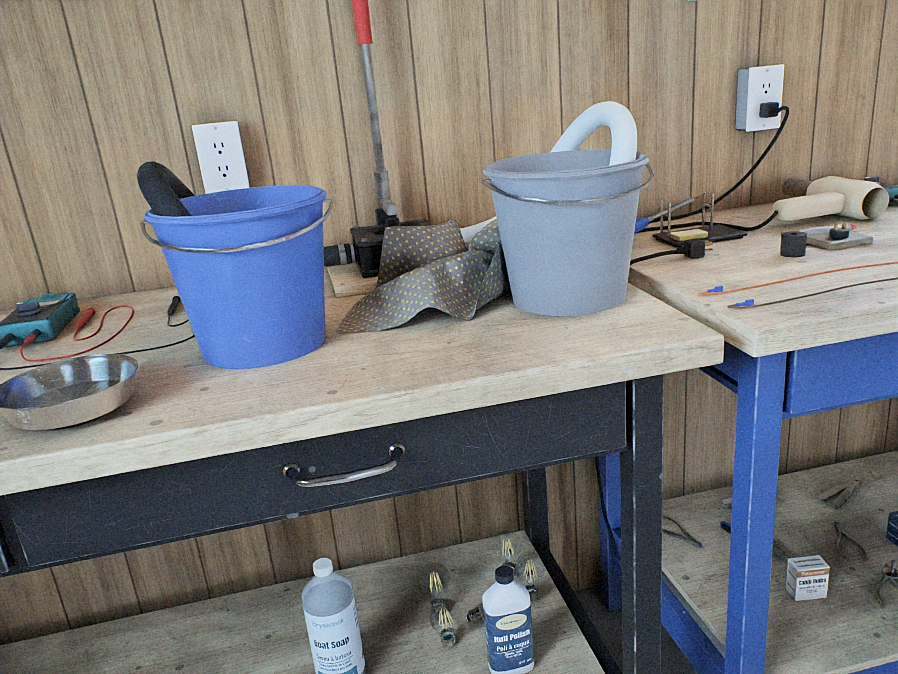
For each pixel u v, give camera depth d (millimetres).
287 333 914
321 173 1346
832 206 1339
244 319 886
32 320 1087
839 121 1551
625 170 921
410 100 1340
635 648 1091
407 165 1377
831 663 1222
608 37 1385
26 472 744
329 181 1354
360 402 802
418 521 1633
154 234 1315
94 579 1502
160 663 1357
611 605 1715
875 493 1656
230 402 823
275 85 1281
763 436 1017
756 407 999
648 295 1050
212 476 850
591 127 1111
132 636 1432
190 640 1406
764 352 902
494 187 959
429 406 822
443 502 1632
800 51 1481
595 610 1729
